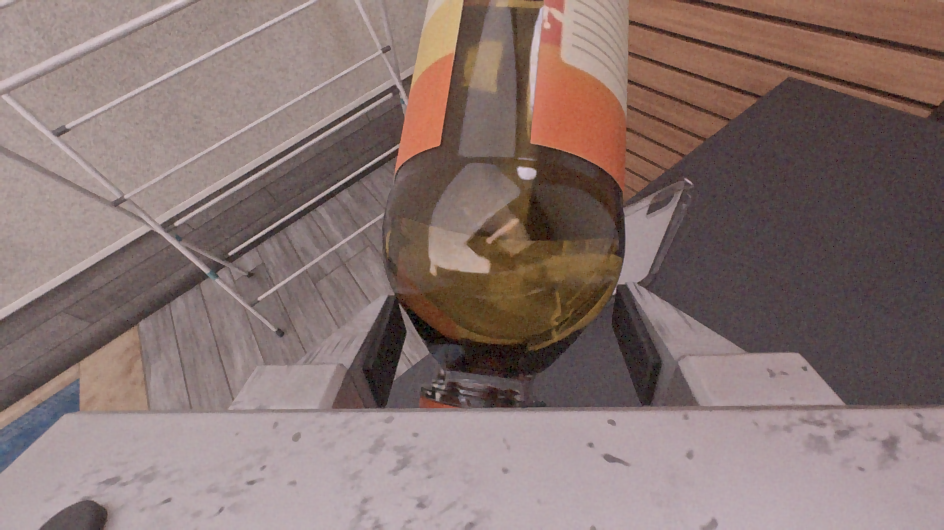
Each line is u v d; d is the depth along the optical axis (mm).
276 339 1444
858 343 331
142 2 1052
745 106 882
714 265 399
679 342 67
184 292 1690
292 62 1365
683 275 400
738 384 54
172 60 1165
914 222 380
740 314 365
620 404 343
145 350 1550
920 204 390
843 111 479
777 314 358
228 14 1178
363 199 1797
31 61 997
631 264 360
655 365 70
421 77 96
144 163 1283
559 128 78
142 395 1427
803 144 463
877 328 334
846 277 364
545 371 374
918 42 607
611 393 350
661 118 1089
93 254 1358
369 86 1593
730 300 375
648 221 307
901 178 411
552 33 83
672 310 76
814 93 507
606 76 88
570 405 351
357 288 1501
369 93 1608
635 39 1004
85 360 1588
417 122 90
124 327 1622
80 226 1284
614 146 87
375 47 1510
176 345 1530
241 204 1601
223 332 1518
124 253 1443
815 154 451
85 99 1102
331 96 1523
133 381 1473
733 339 354
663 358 68
